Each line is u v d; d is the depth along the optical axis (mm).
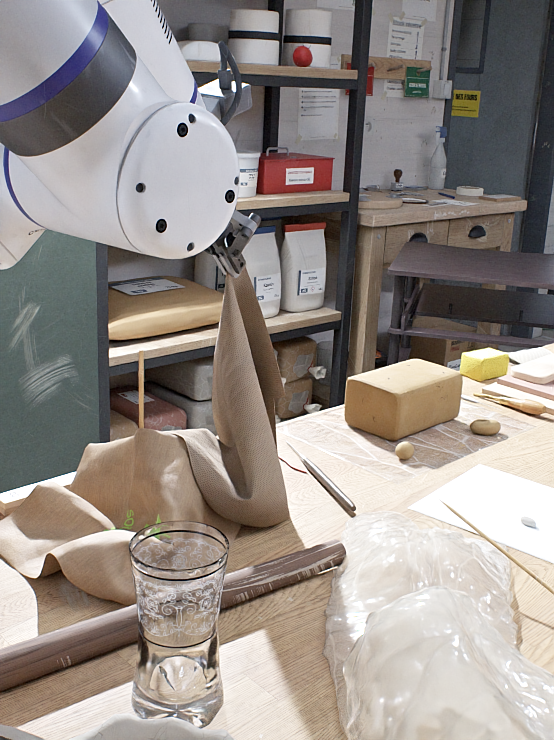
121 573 829
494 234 3495
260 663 757
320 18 2738
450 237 3310
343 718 689
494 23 4484
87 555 820
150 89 546
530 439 1268
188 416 2890
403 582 819
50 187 563
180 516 881
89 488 1007
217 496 923
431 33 3649
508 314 2777
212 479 925
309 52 2704
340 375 3122
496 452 1217
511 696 556
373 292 3096
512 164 4571
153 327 2595
